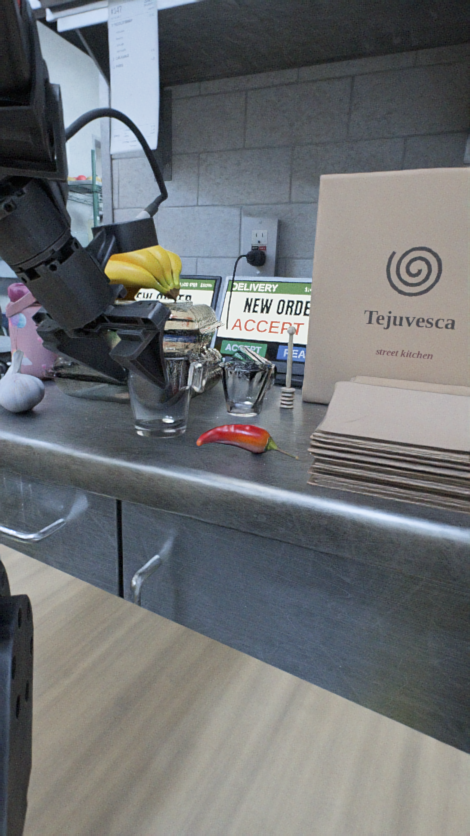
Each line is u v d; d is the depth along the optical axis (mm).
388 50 764
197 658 272
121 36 640
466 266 546
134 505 467
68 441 462
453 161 776
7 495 542
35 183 333
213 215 964
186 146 953
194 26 760
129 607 312
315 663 423
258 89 872
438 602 363
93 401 622
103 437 479
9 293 697
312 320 631
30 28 263
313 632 416
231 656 274
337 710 242
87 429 502
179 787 201
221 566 441
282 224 912
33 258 343
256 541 418
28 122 276
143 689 249
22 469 480
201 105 922
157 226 1023
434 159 786
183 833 185
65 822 187
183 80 908
